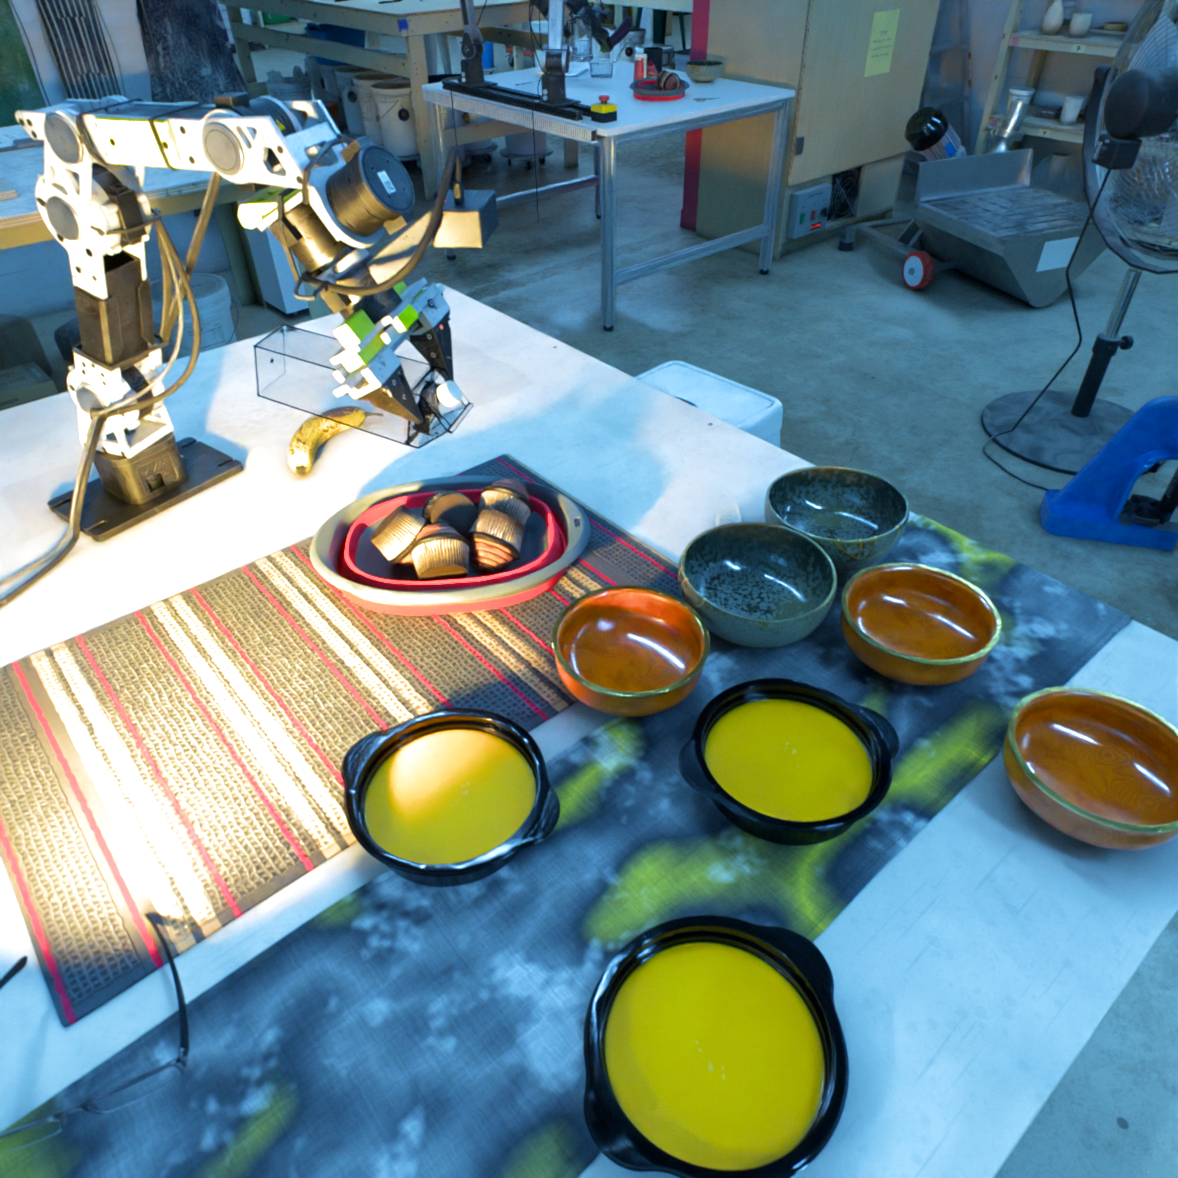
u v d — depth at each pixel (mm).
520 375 1375
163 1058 578
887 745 724
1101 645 873
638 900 662
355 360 798
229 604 940
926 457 2683
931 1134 537
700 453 1179
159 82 3455
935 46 4482
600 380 1357
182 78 3492
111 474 1069
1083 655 862
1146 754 738
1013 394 2966
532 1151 532
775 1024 566
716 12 3764
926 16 3910
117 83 3456
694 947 606
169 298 971
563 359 1419
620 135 3040
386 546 944
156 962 628
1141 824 695
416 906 661
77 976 620
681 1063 548
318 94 6307
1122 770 739
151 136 754
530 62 8760
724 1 3711
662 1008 574
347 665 864
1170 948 1447
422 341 889
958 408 2927
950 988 607
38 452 1209
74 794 746
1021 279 3449
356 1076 567
